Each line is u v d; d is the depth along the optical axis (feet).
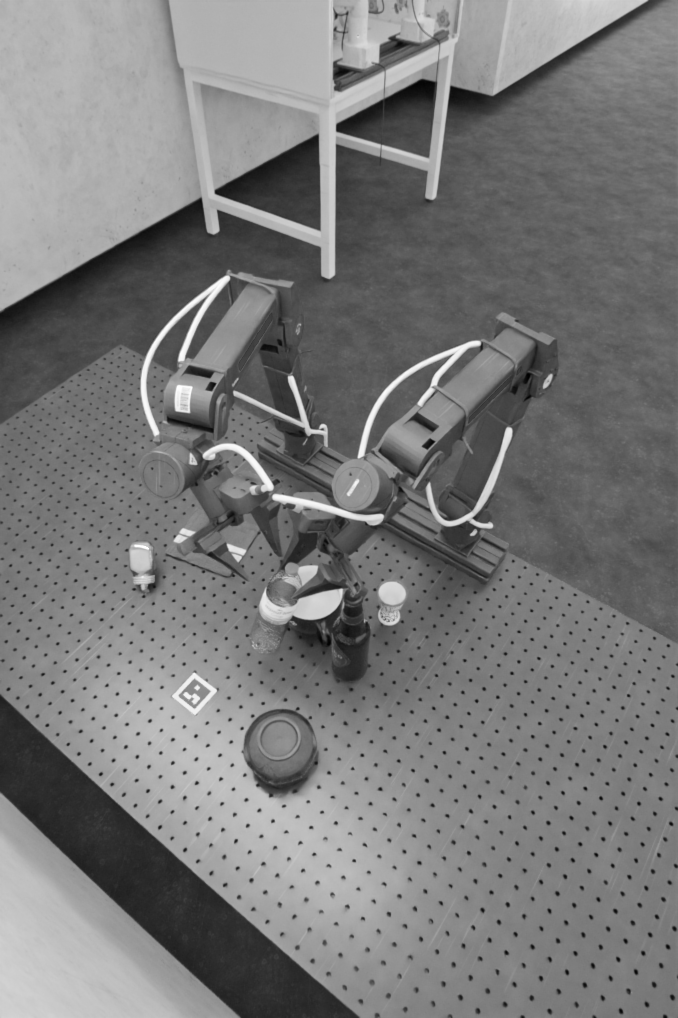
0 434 4.626
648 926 2.758
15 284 9.029
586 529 7.384
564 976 2.643
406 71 9.537
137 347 9.395
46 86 8.061
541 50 15.635
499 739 3.285
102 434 4.639
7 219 8.480
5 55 7.469
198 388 2.552
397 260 10.971
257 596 3.804
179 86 9.741
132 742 3.252
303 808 3.066
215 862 2.912
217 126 10.751
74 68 8.250
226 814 3.044
